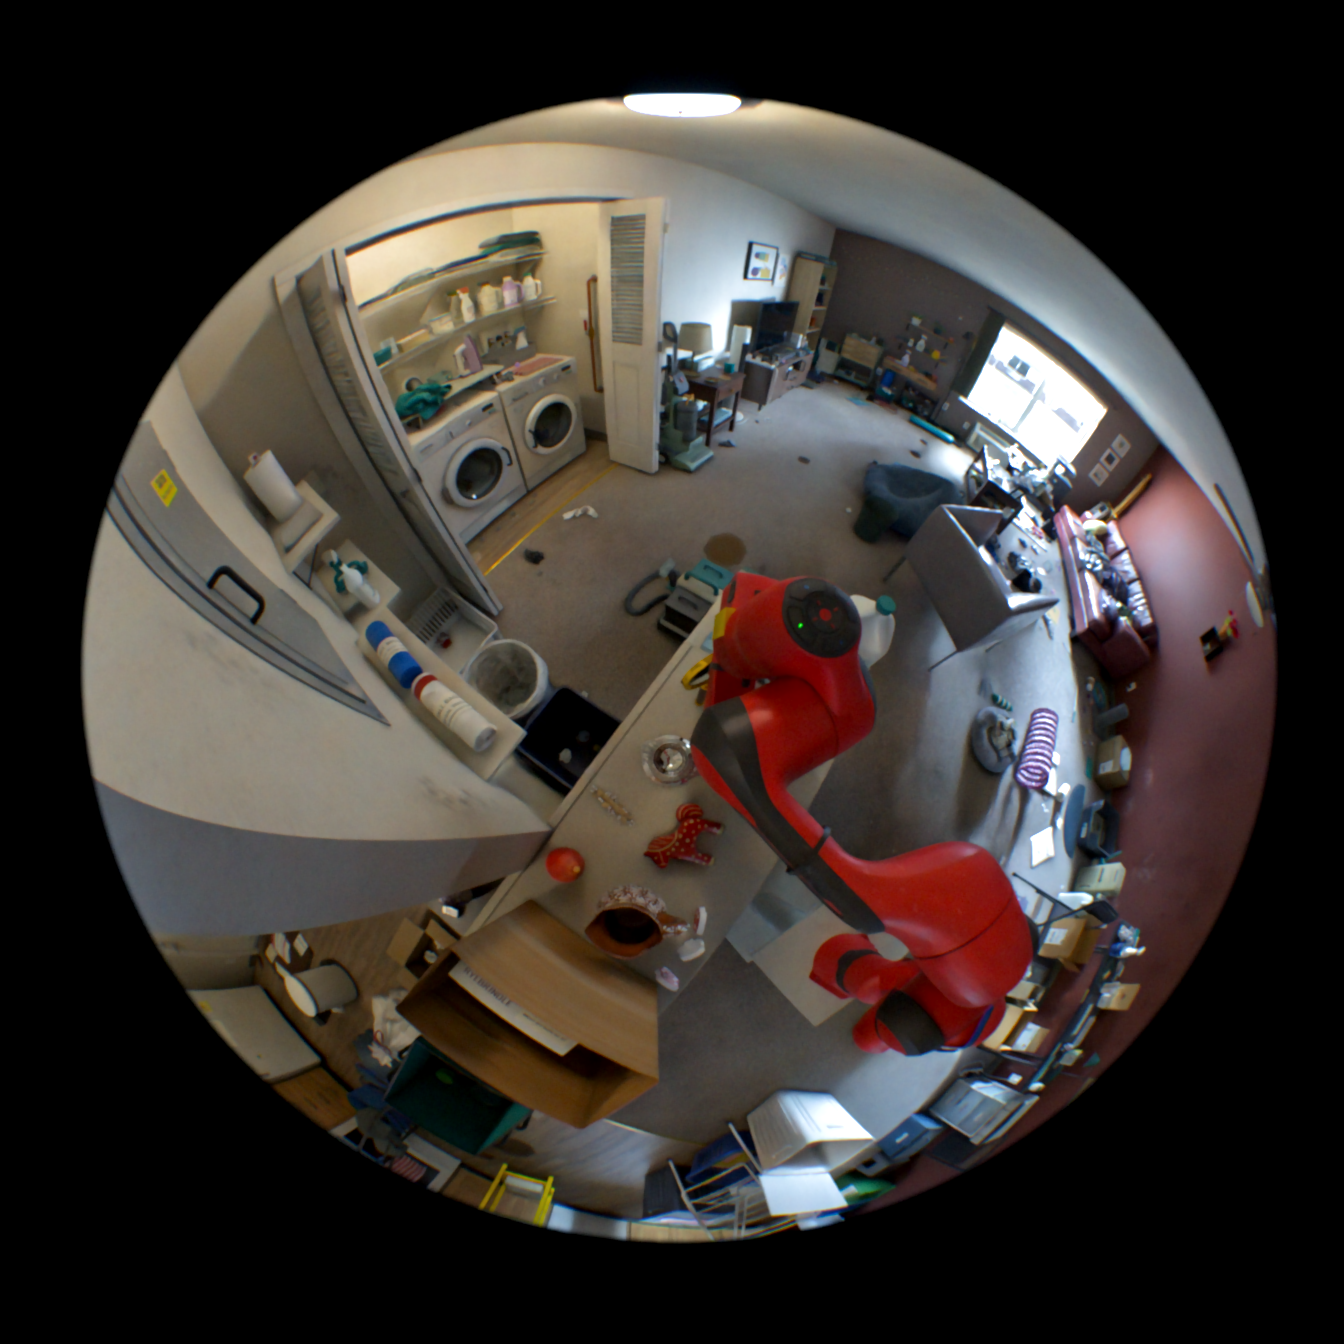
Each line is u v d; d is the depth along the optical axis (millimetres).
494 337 1634
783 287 2190
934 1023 169
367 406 637
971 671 1912
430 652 722
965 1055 801
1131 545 1824
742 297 1962
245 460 427
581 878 619
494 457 1824
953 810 1561
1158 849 659
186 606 97
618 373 1713
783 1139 489
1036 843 1448
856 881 228
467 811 401
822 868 240
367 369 527
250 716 140
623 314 1364
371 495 1033
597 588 1967
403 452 872
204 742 76
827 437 2828
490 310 1227
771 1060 999
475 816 406
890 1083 812
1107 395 1153
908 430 3200
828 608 274
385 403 665
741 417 2813
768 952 693
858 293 2476
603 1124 726
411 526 1371
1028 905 1274
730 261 1494
